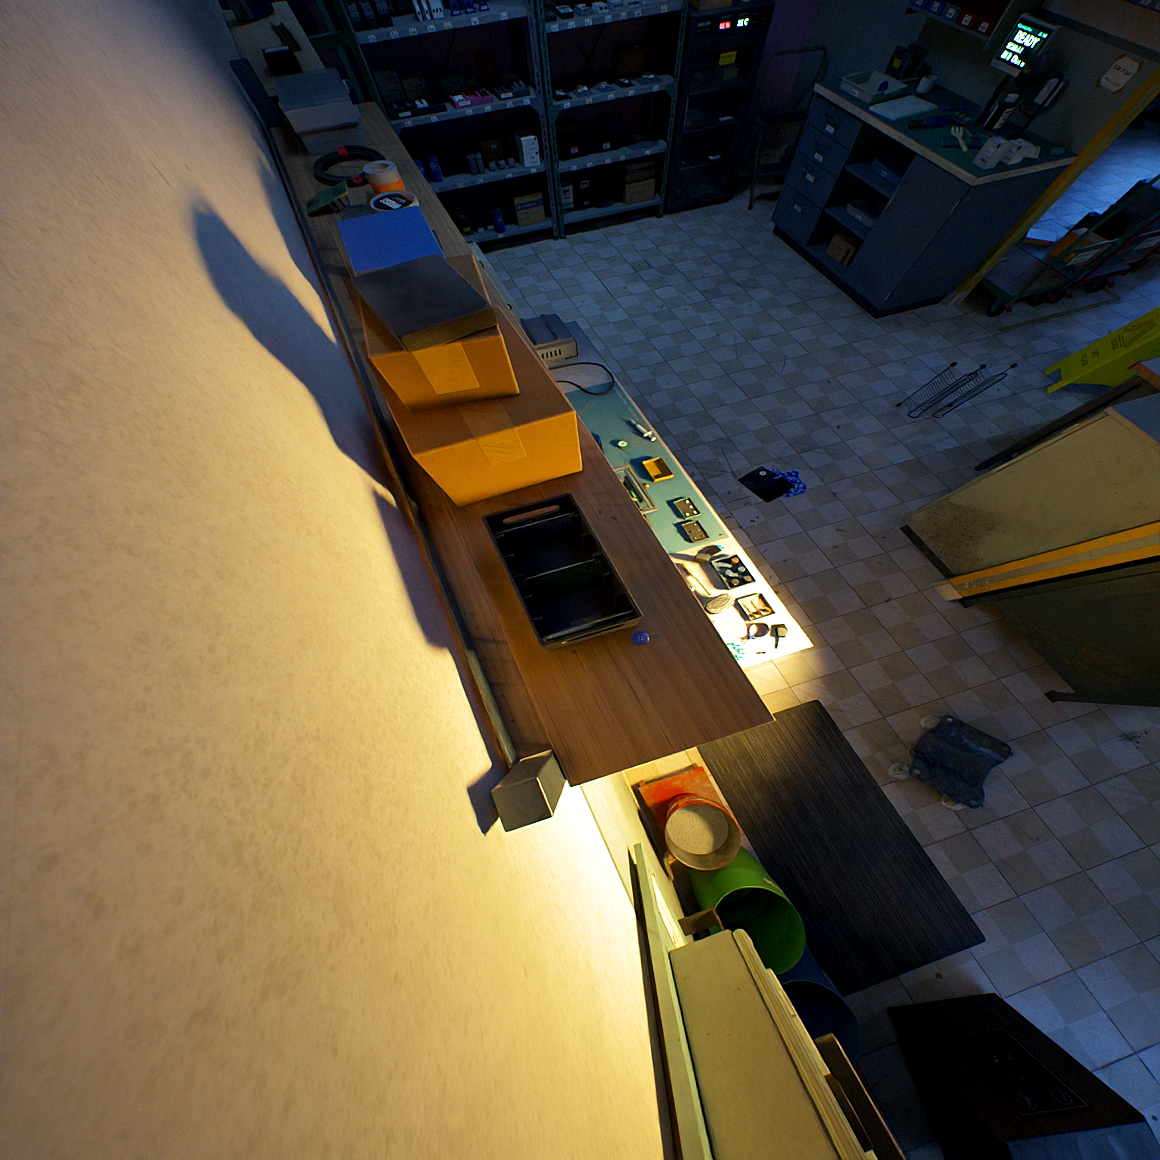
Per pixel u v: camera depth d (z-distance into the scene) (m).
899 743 1.770
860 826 1.652
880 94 2.235
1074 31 1.864
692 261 3.094
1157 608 1.342
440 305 0.338
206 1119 0.098
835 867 1.603
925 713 1.813
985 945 1.501
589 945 0.392
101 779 0.110
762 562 2.120
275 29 1.258
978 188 2.022
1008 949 1.494
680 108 2.699
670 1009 0.452
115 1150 0.084
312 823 0.166
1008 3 1.953
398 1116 0.141
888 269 2.509
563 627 0.455
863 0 2.469
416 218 0.645
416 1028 0.165
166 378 0.213
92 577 0.132
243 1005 0.115
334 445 0.395
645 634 0.448
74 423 0.152
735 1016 0.442
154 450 0.182
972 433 2.391
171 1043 0.098
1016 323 2.725
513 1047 0.216
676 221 3.298
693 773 1.655
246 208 0.504
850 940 1.515
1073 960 1.476
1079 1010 1.425
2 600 0.108
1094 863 1.584
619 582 0.401
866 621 1.982
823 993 1.318
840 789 1.706
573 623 0.399
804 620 1.994
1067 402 2.455
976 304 2.808
